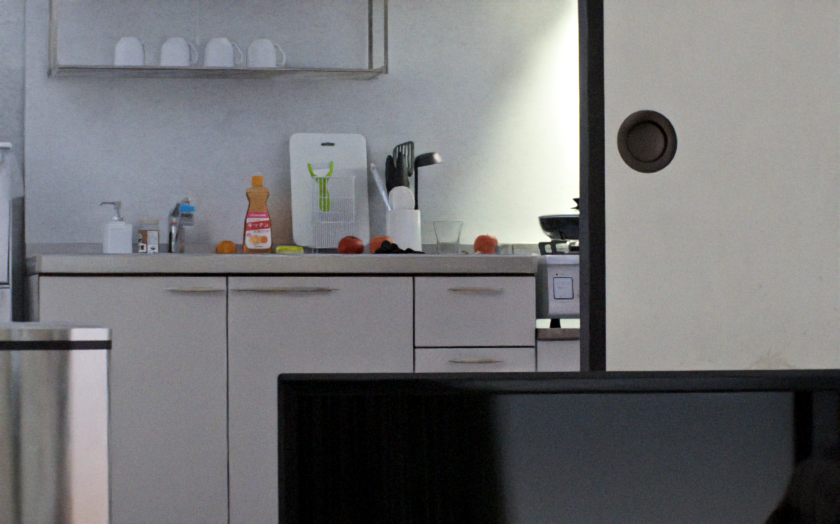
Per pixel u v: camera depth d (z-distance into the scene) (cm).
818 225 250.9
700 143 248.4
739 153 249.2
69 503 460.2
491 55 653.7
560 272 603.6
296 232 635.0
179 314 580.9
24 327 456.5
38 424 456.7
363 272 589.2
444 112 650.6
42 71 628.1
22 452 455.4
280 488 182.5
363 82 646.1
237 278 584.1
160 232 633.9
